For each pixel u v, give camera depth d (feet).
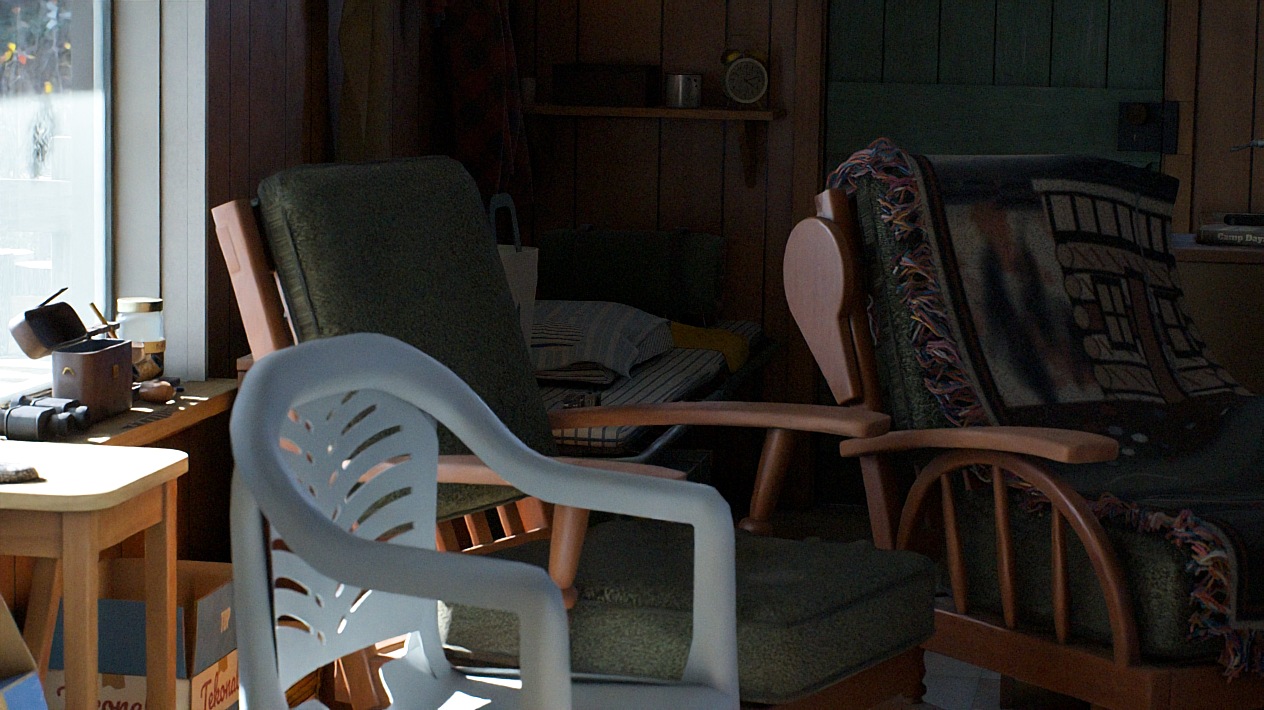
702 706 10.207
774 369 21.728
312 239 11.936
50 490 11.006
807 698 11.420
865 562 11.728
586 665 11.402
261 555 9.424
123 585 13.373
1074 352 13.616
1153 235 14.415
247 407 9.326
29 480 11.223
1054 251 13.825
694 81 20.958
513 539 12.978
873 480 13.390
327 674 14.530
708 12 21.498
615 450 15.891
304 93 16.644
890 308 13.446
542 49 21.776
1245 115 20.829
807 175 21.449
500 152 19.614
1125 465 13.238
